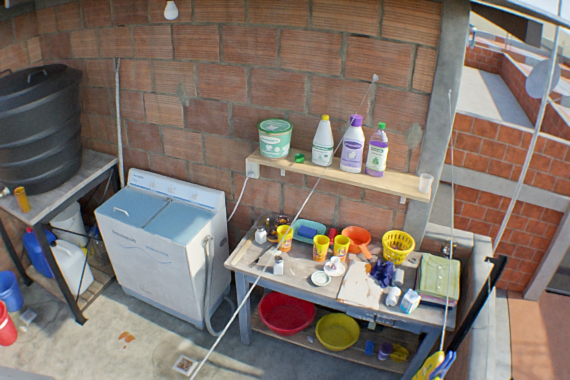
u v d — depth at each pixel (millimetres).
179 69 2034
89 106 2515
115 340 2322
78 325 2392
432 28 1389
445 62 1429
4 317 2045
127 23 2009
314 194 2092
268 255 1976
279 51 1755
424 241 1941
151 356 2241
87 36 2184
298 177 2081
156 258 2186
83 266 2497
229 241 2584
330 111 1808
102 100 2423
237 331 2461
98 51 2215
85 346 2242
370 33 1520
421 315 1596
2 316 2216
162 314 2560
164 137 2345
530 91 3234
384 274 1773
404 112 1646
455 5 1279
